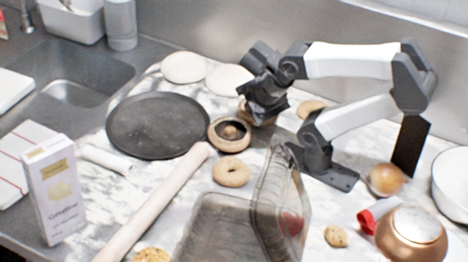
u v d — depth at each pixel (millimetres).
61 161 1112
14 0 1879
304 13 1505
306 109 1557
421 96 1129
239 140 1447
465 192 1288
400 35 1416
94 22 1727
